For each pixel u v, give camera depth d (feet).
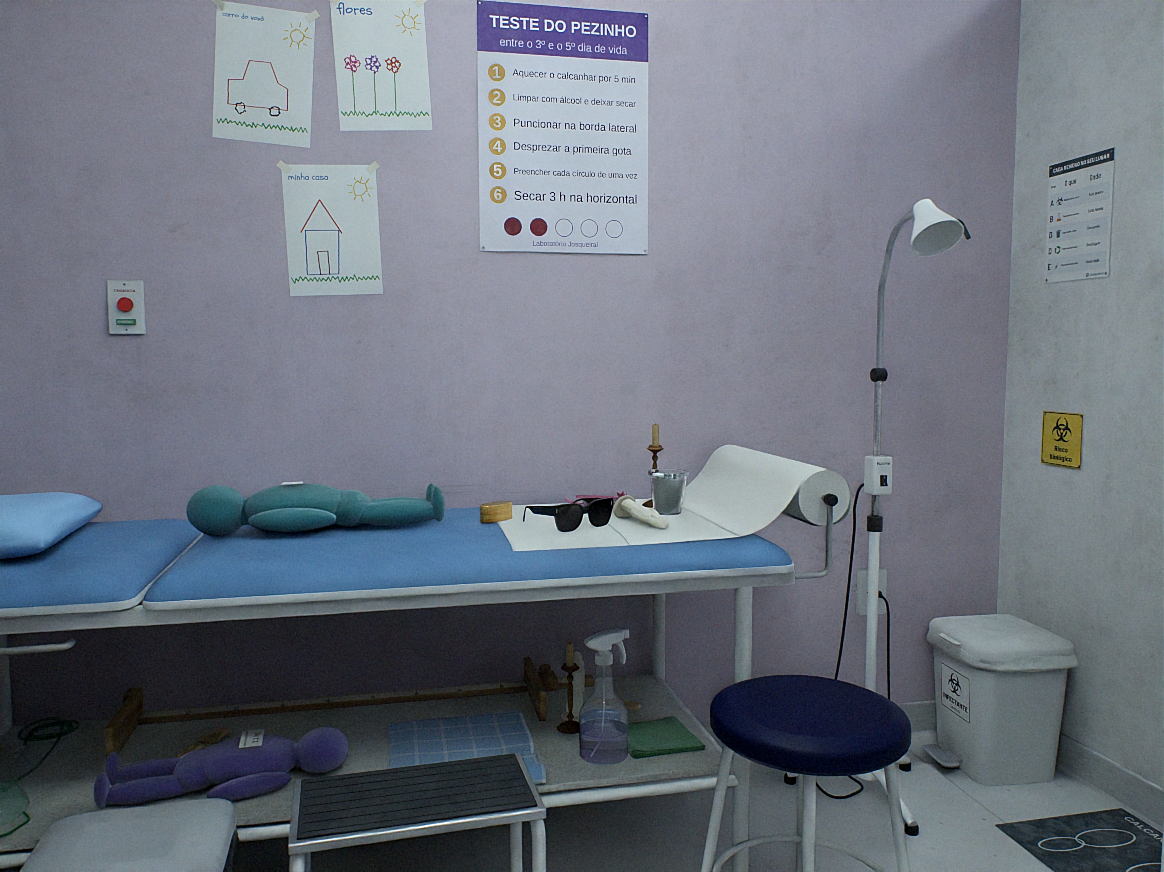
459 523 6.079
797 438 7.679
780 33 7.328
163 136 6.423
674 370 7.391
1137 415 6.658
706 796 7.037
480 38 6.816
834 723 4.491
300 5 6.538
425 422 6.997
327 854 6.241
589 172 7.083
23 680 6.546
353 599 5.012
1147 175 6.522
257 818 5.086
